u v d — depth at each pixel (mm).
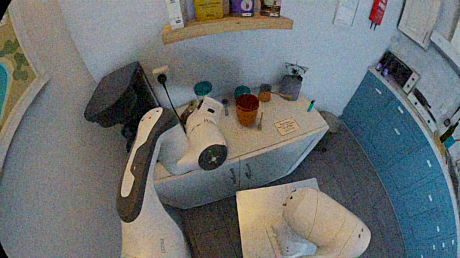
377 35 662
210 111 401
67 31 190
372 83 1030
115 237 309
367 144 1279
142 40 411
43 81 131
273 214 549
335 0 437
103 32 302
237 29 390
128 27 344
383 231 786
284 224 409
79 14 184
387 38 696
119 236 331
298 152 802
